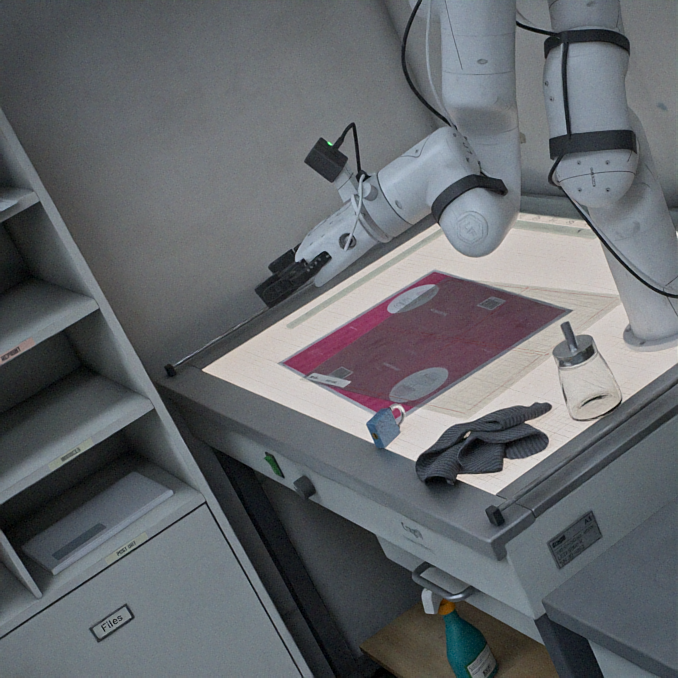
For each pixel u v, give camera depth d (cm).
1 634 217.9
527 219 249.1
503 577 168.0
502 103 163.1
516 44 240.9
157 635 231.2
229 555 235.0
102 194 249.2
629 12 211.9
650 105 220.4
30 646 220.7
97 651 226.5
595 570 155.8
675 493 174.6
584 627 149.3
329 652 277.5
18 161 205.2
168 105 252.0
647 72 216.4
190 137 255.2
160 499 233.1
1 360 209.5
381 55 270.9
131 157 250.5
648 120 222.9
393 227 171.0
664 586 148.3
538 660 249.8
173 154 254.2
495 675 258.7
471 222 166.0
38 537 238.3
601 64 162.7
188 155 255.6
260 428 216.2
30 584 219.0
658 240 180.4
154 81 249.9
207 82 254.7
